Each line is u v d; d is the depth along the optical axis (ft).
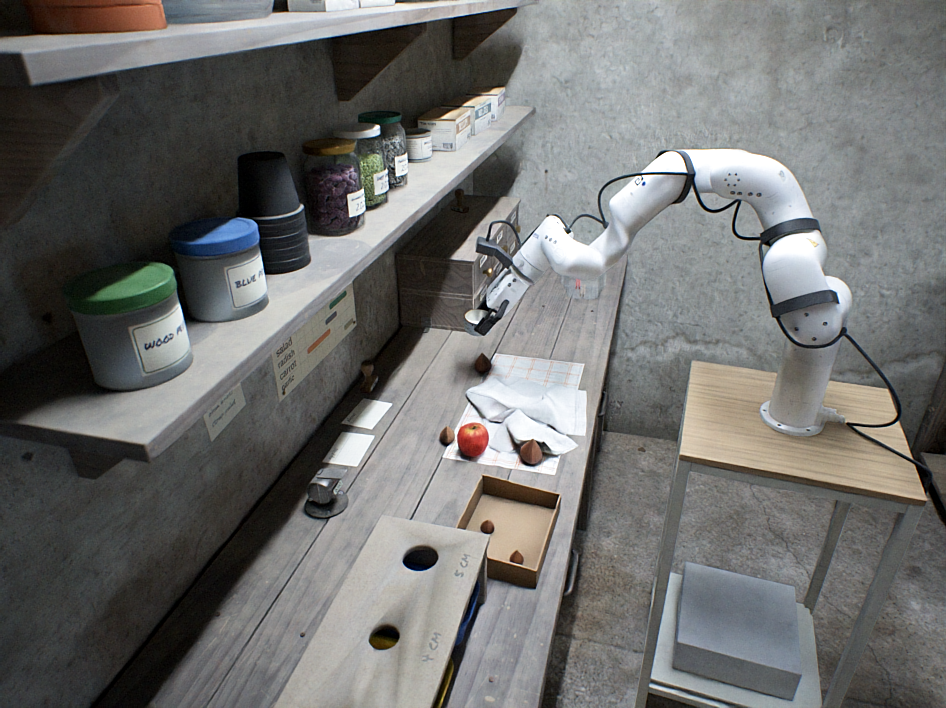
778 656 5.226
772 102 6.812
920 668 6.036
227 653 3.153
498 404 4.802
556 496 3.927
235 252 2.561
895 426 4.530
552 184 7.802
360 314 5.292
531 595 3.431
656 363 8.558
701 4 6.566
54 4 1.884
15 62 1.452
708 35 6.676
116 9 1.936
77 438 2.021
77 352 2.453
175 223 3.113
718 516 7.768
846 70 6.515
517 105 7.479
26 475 2.498
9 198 2.103
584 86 7.203
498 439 4.504
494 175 7.931
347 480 4.242
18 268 2.363
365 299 5.351
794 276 3.840
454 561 3.051
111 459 2.599
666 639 5.756
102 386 2.233
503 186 7.967
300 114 4.061
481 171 7.949
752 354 8.163
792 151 6.979
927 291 7.293
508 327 6.106
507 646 3.170
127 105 2.751
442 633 2.714
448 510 3.992
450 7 4.097
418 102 5.961
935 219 6.936
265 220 2.962
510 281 4.836
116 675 3.097
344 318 5.003
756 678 5.256
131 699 2.954
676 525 4.570
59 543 2.685
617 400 8.972
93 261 2.679
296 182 4.112
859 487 3.994
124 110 2.739
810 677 5.430
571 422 4.742
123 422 2.057
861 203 7.045
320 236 3.552
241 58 3.440
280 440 4.306
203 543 3.631
